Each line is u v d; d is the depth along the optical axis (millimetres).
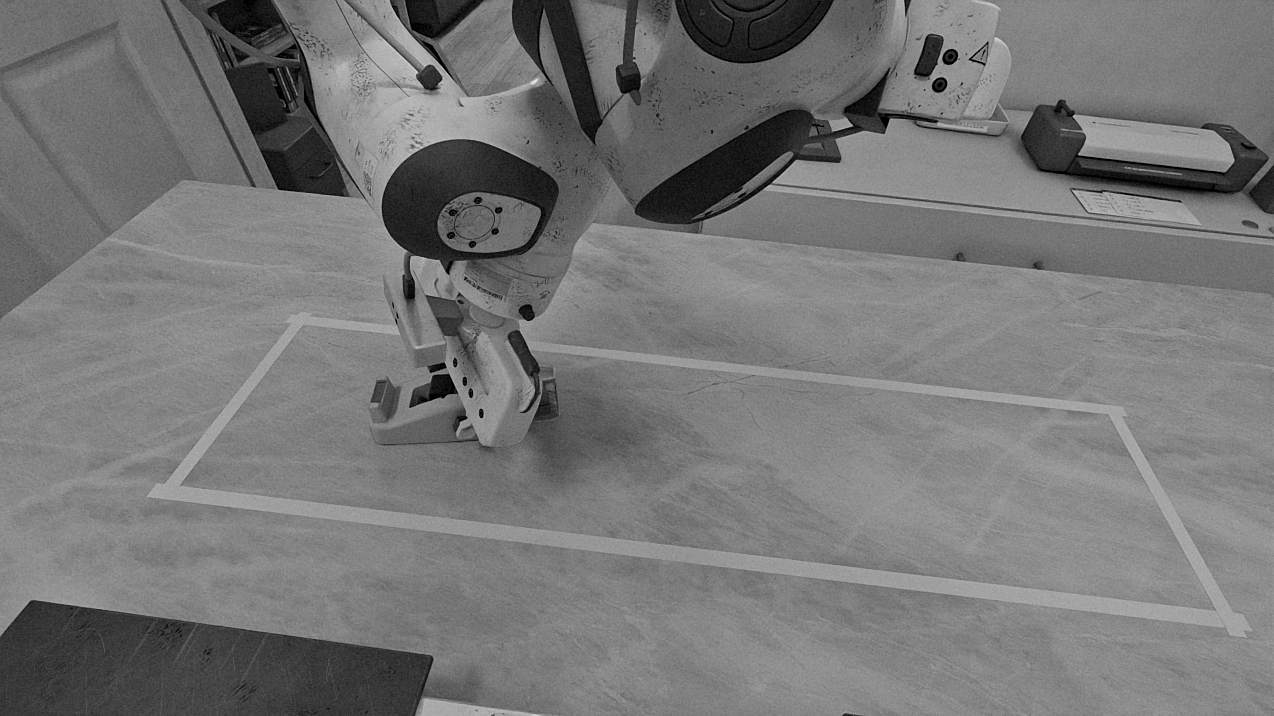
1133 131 979
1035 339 723
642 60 299
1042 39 1119
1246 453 614
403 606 466
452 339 525
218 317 681
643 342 686
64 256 1153
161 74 1294
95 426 569
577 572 492
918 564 511
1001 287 793
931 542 526
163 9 1277
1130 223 918
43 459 542
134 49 1229
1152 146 961
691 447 586
